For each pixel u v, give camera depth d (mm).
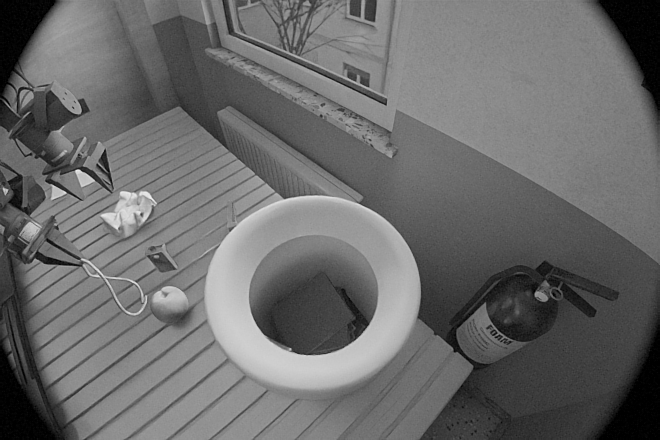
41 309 683
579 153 471
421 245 947
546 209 575
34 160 1151
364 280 591
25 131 461
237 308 386
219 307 365
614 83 372
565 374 779
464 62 531
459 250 834
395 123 740
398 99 691
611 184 455
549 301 579
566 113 452
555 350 762
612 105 392
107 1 1027
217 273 392
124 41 1172
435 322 1160
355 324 560
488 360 750
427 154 724
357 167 954
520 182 587
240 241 428
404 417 554
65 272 745
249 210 874
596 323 618
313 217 471
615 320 573
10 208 505
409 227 939
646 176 400
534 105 484
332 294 504
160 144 1071
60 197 917
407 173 810
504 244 706
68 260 557
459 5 475
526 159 551
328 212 466
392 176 860
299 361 349
